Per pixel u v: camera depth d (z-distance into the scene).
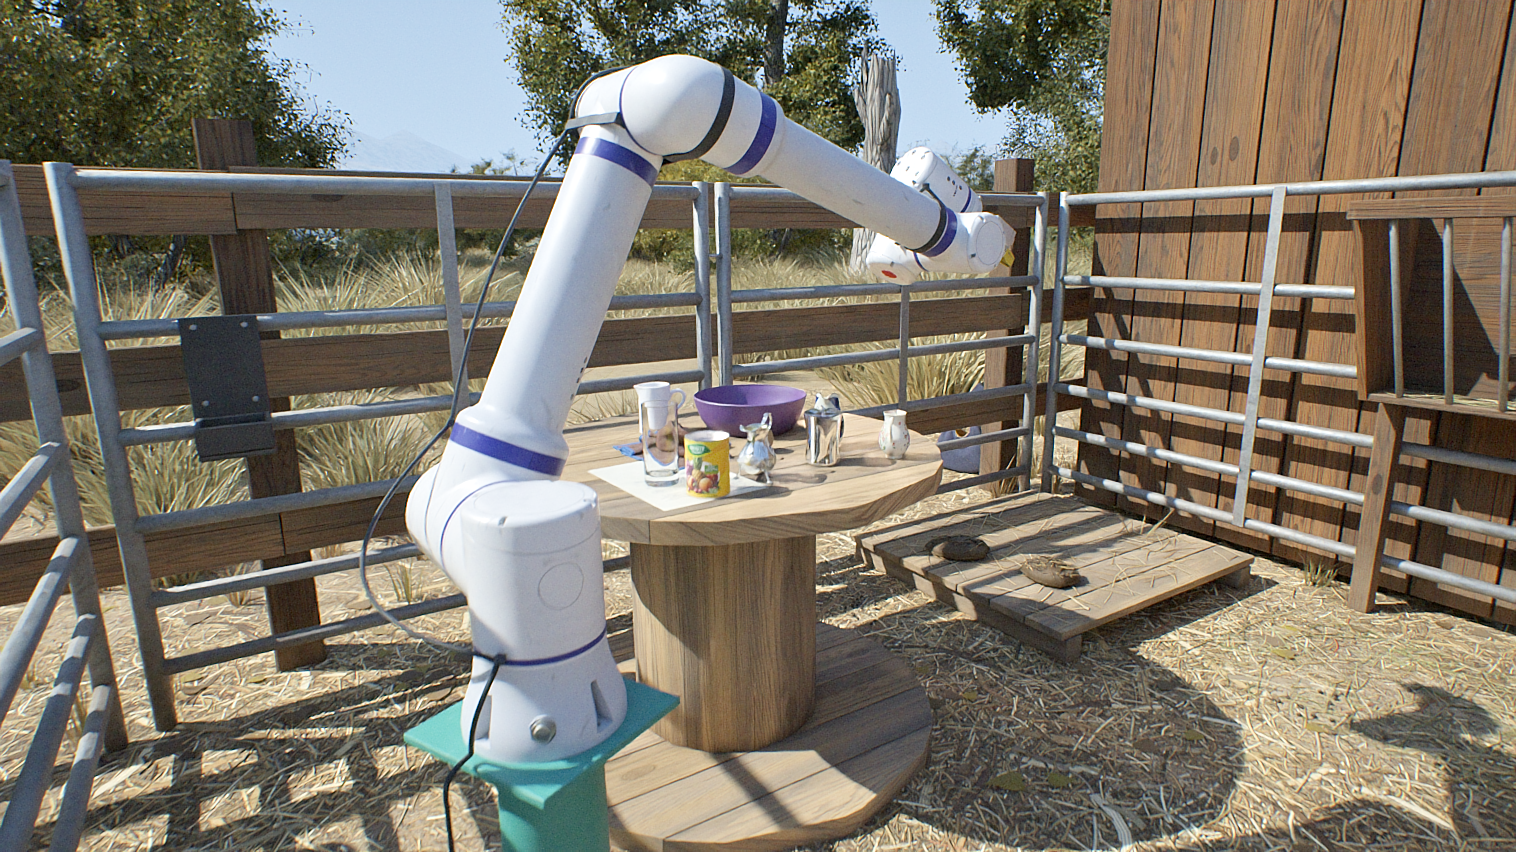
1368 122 2.309
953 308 3.058
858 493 1.420
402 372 2.072
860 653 2.054
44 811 1.572
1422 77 2.195
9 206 1.507
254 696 1.962
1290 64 2.456
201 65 10.639
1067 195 3.042
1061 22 28.120
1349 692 1.933
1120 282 2.901
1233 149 2.622
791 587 1.643
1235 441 2.738
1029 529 2.764
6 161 1.500
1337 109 2.368
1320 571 2.621
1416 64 2.202
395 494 2.117
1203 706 1.882
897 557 2.542
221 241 1.840
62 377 1.718
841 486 1.461
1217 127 2.655
